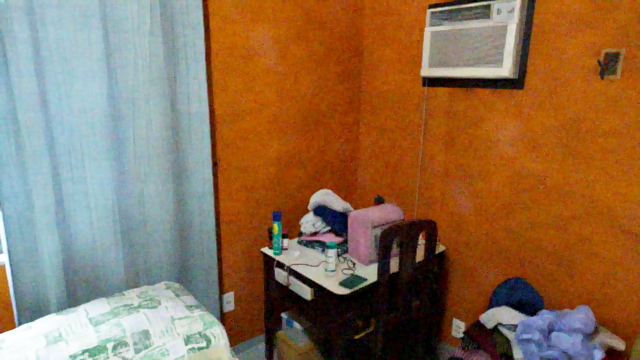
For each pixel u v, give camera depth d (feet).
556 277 6.861
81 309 5.395
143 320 5.208
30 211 5.493
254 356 8.642
